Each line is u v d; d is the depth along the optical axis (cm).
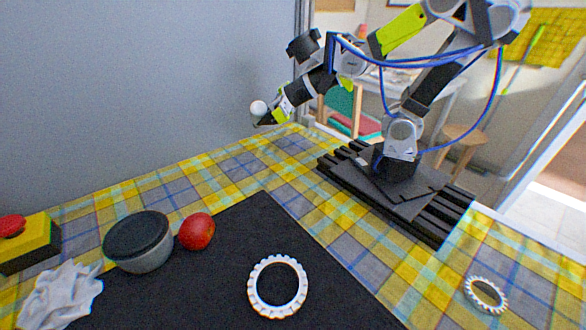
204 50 53.7
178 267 37.9
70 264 37.3
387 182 48.9
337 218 47.5
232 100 64.5
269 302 33.8
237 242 42.0
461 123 215.2
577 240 150.3
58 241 40.5
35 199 45.8
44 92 39.8
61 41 38.4
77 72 41.4
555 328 32.0
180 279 36.3
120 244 32.8
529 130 178.6
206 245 39.4
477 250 42.0
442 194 50.0
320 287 35.7
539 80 165.8
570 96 156.8
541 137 178.4
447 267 39.1
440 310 33.6
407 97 39.5
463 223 47.1
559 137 107.8
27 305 31.9
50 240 38.3
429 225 41.5
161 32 46.7
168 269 37.6
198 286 35.5
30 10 34.9
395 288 36.1
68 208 48.1
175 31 48.2
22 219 36.3
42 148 43.0
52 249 38.5
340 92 151.1
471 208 50.6
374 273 38.0
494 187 192.3
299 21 65.3
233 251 40.5
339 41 35.7
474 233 45.1
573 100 143.9
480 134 176.1
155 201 50.3
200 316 32.1
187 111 57.6
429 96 38.6
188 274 37.0
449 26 196.4
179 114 56.7
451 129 182.1
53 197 47.6
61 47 38.7
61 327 30.5
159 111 53.4
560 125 123.0
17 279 36.0
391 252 41.3
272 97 73.4
